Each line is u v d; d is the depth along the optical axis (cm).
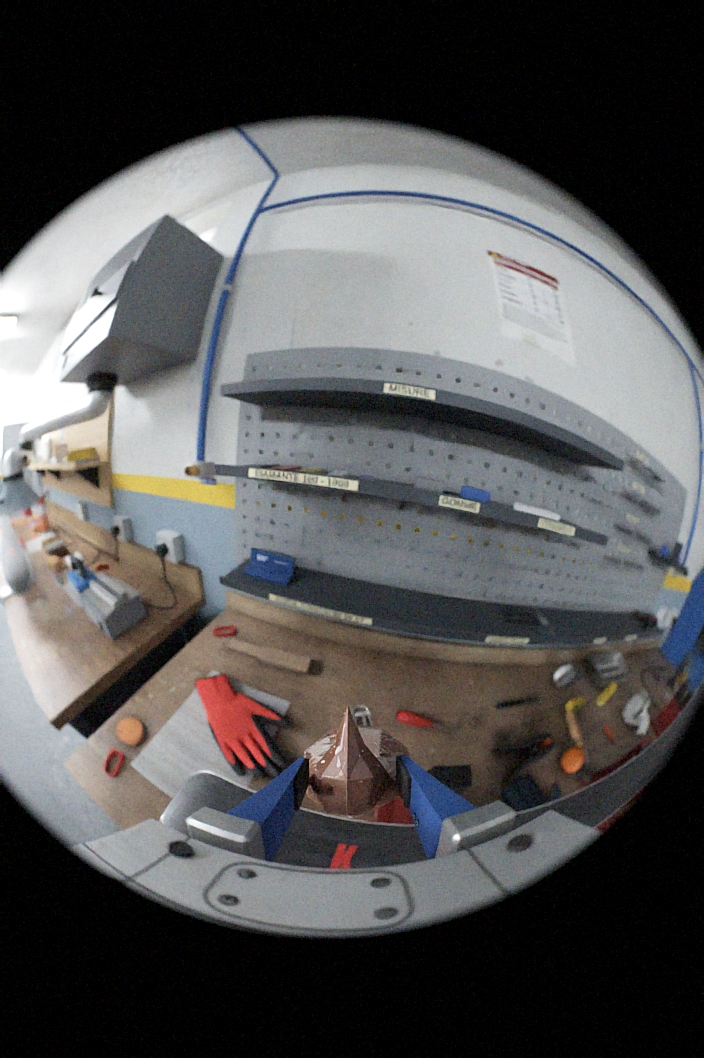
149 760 18.9
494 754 23.9
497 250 19.2
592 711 21.8
